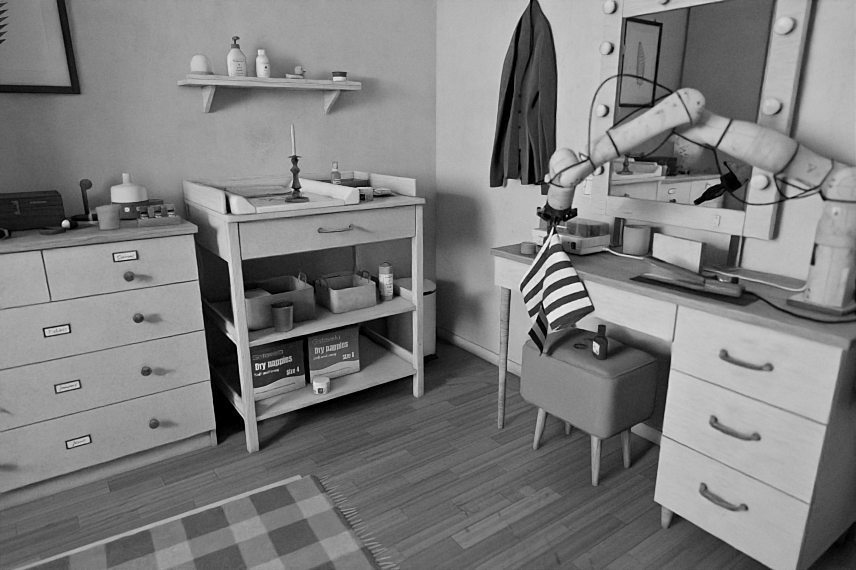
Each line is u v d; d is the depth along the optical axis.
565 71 2.271
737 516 1.493
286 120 2.533
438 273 3.212
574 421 1.898
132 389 1.938
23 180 2.026
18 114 1.977
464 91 2.783
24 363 1.736
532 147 2.384
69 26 2.006
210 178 2.398
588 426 1.850
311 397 2.268
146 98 2.195
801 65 1.604
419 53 2.853
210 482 1.961
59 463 1.856
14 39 1.918
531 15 2.318
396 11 2.729
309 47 2.521
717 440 1.505
